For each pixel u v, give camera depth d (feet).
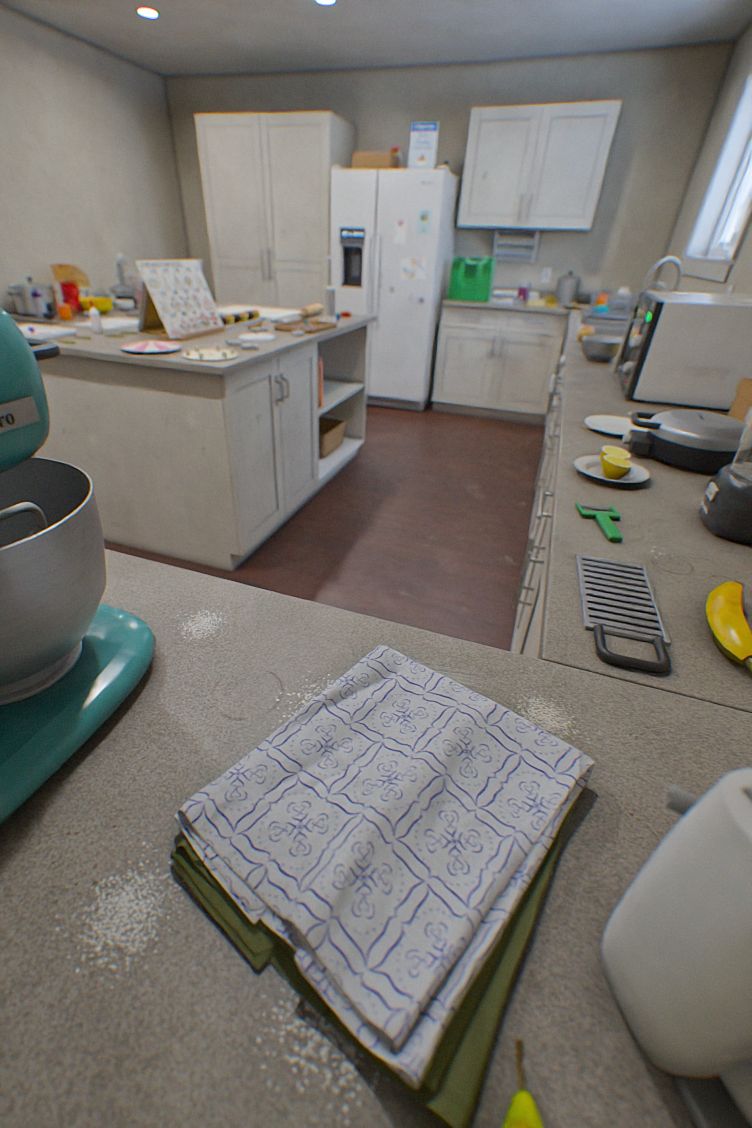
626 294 13.400
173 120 15.721
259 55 13.027
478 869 1.213
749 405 4.298
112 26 11.835
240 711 1.670
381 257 13.499
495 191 13.029
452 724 1.520
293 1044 0.991
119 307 13.505
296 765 1.439
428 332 14.052
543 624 2.148
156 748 1.538
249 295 15.684
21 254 12.381
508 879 1.194
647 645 2.021
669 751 1.596
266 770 1.417
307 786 1.386
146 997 1.044
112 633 1.770
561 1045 1.006
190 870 1.215
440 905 1.146
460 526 9.333
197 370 6.101
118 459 7.456
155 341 6.598
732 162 9.848
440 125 13.571
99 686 1.574
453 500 10.263
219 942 1.125
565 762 1.432
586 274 14.092
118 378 6.718
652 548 2.685
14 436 1.266
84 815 1.356
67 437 7.584
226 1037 0.997
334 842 1.229
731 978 0.786
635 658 1.898
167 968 1.084
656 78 11.884
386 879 1.171
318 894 1.108
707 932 0.813
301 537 8.782
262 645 1.942
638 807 1.432
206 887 1.194
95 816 1.355
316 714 1.573
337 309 14.568
